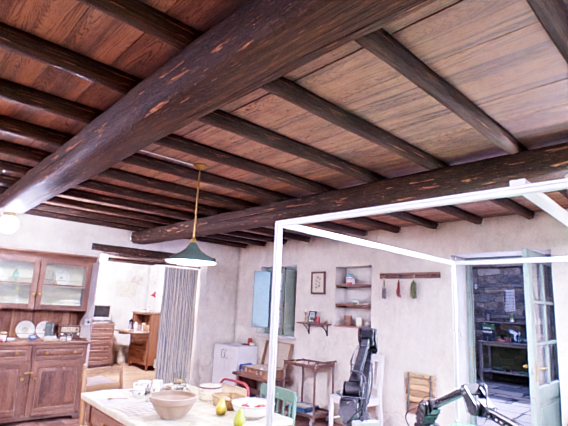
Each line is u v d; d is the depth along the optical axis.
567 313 3.749
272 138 2.436
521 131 2.288
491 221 4.395
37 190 3.155
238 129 2.280
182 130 2.510
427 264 4.840
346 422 1.469
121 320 9.299
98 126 2.115
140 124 1.847
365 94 1.976
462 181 2.607
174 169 3.112
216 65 1.389
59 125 2.502
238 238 6.578
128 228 5.888
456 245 4.625
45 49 1.641
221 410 2.590
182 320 6.773
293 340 6.160
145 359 8.403
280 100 2.075
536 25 1.430
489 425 5.450
